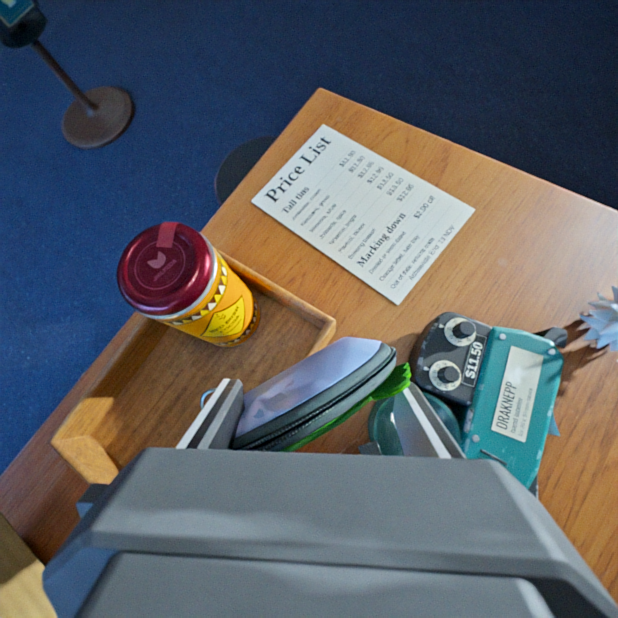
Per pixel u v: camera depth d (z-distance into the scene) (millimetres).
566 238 306
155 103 1553
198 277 187
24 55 1799
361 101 1387
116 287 1289
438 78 1366
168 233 197
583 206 312
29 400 1202
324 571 54
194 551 57
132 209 1390
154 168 1438
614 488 247
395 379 129
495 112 1280
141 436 301
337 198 351
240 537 57
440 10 1473
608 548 237
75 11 1851
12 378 1237
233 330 268
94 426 308
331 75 1451
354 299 317
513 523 58
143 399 311
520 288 298
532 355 241
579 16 1357
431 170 346
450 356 250
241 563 55
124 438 303
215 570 54
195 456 76
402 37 1458
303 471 71
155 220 1357
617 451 253
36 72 1742
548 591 53
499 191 329
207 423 107
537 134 1227
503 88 1307
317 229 344
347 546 55
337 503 63
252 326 300
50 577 63
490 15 1424
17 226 1451
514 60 1339
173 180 1404
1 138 1631
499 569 52
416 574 53
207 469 72
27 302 1327
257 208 362
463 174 339
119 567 55
